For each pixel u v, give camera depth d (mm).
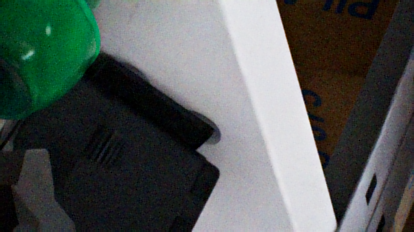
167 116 398
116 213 380
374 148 506
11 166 261
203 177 401
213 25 355
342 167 541
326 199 465
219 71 374
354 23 737
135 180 387
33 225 239
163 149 397
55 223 239
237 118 392
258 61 377
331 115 752
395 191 550
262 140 397
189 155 401
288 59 400
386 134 518
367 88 571
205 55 370
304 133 428
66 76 340
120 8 369
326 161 799
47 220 240
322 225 466
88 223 374
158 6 359
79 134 383
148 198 387
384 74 574
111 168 384
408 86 539
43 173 262
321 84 729
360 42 725
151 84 398
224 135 405
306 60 723
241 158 413
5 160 263
